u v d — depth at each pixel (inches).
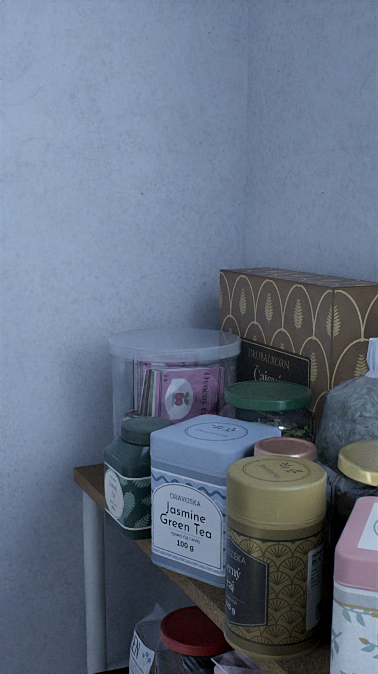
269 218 38.20
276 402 27.92
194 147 38.35
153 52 36.66
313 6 33.64
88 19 35.07
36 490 37.52
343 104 32.34
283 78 36.16
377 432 25.41
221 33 38.03
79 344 37.33
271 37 36.79
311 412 30.48
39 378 36.72
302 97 34.92
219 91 38.47
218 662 28.65
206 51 37.83
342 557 16.89
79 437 38.08
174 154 37.94
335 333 28.97
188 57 37.47
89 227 36.64
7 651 38.15
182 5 36.92
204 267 39.63
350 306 29.08
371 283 30.05
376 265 31.25
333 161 33.26
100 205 36.71
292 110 35.71
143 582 40.95
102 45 35.54
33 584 38.21
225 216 39.70
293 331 31.21
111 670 38.22
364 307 29.38
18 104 34.31
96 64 35.56
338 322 28.95
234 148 39.32
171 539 26.39
